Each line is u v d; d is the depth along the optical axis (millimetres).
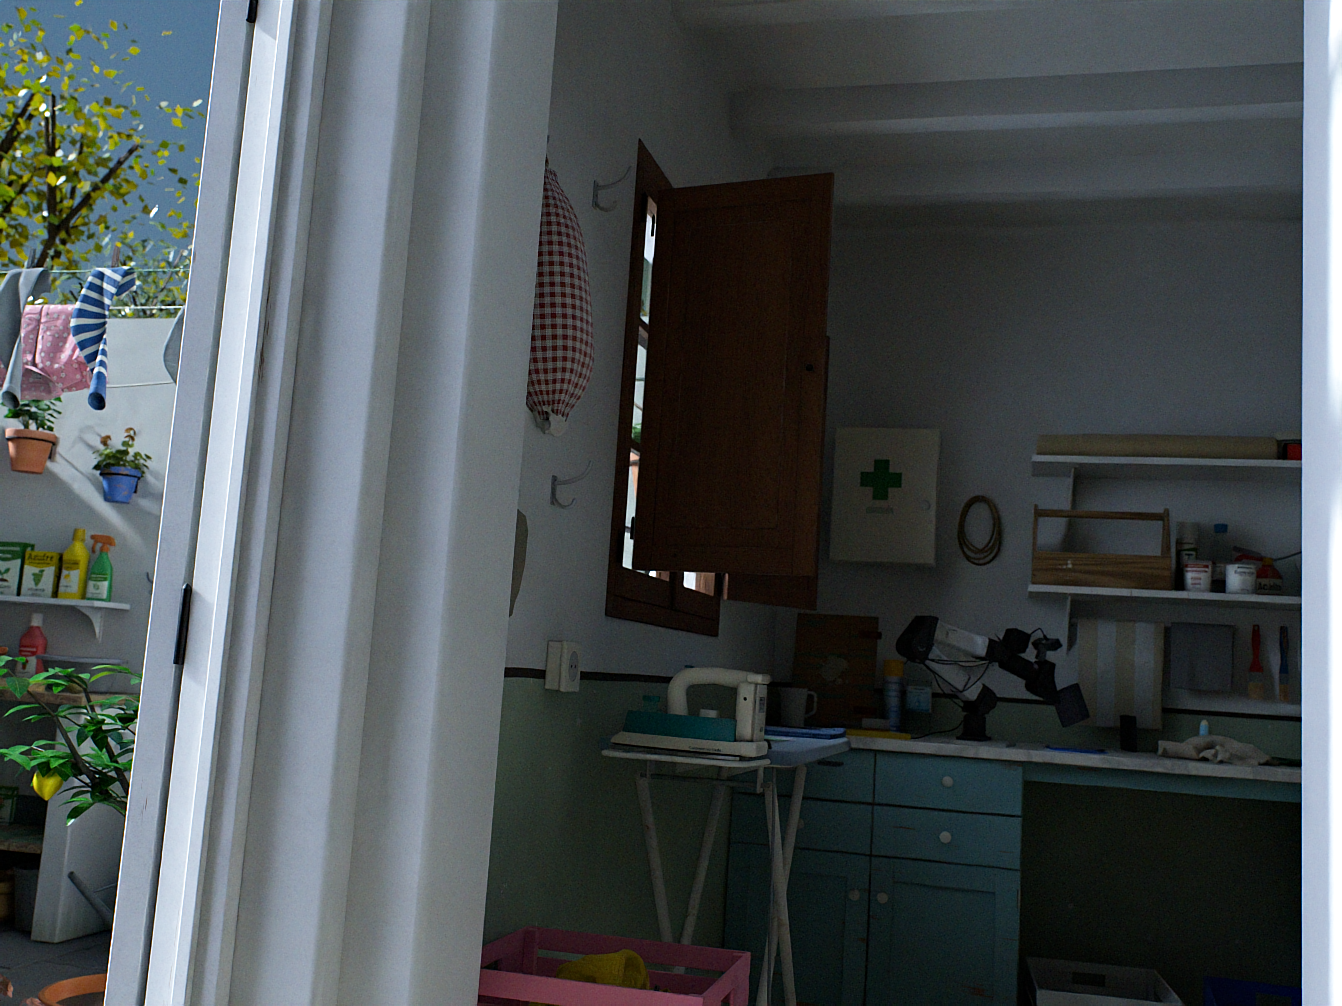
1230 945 3957
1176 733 4076
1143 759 3518
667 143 2937
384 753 1635
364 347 1665
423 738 1626
